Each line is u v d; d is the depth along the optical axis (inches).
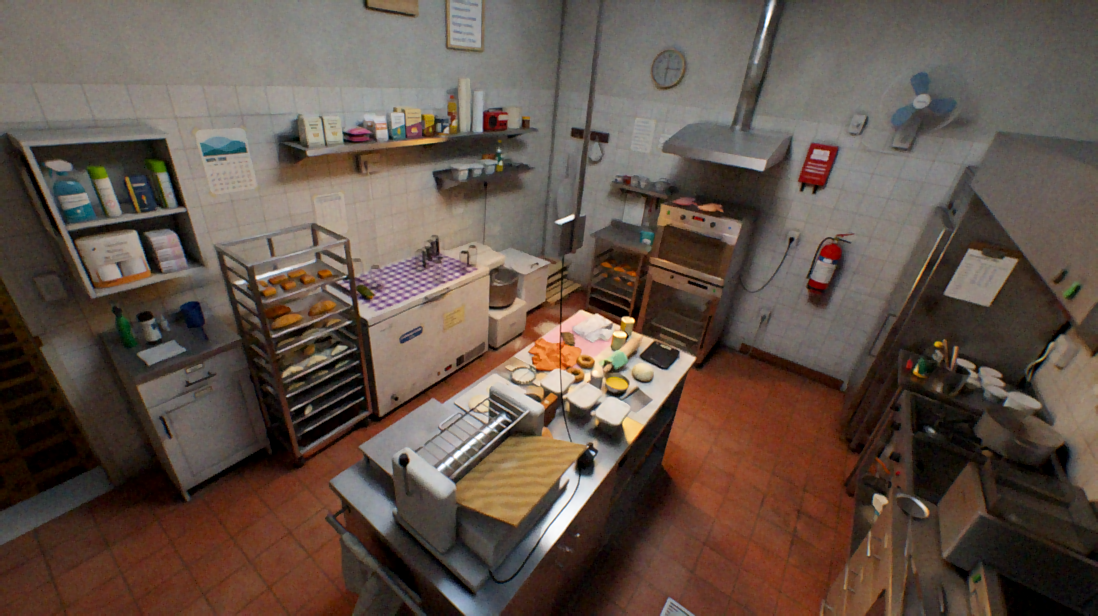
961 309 103.41
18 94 69.67
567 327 108.51
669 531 100.09
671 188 162.77
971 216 97.07
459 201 155.16
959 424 93.20
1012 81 105.46
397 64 119.29
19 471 100.68
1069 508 59.24
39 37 69.45
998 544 56.44
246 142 96.91
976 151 112.97
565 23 166.49
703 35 140.70
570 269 204.43
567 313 184.07
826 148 129.84
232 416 98.41
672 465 117.01
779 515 106.03
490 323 152.12
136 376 80.50
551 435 74.35
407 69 122.16
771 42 130.81
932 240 107.25
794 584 91.68
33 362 132.86
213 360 90.86
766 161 116.41
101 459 95.06
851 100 124.33
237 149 95.98
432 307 123.11
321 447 113.28
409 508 55.76
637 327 163.53
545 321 177.03
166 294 94.50
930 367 96.14
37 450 105.94
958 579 59.44
